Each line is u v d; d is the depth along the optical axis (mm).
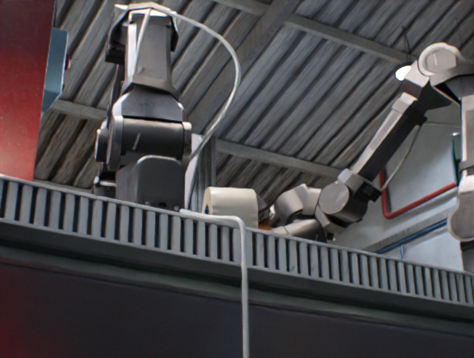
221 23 7897
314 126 9266
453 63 1209
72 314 966
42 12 2337
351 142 9641
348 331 1054
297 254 808
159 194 811
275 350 1144
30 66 2241
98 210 708
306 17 7998
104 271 732
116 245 706
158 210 739
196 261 746
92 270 726
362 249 9567
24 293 888
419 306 895
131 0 7585
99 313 962
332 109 9178
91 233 698
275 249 796
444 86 1253
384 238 9349
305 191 1342
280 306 827
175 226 743
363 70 8688
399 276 865
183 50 8166
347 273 828
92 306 935
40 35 2300
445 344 1137
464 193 1121
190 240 745
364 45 8257
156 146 866
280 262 789
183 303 926
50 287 869
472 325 951
